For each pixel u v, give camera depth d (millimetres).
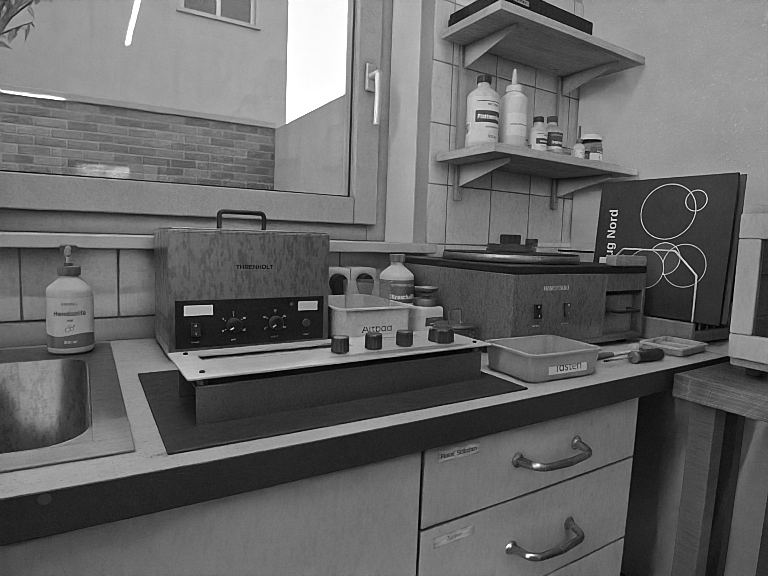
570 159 1194
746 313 777
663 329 1066
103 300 900
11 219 928
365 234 1335
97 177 1001
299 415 555
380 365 629
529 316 867
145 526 441
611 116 1424
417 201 1249
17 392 723
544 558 682
